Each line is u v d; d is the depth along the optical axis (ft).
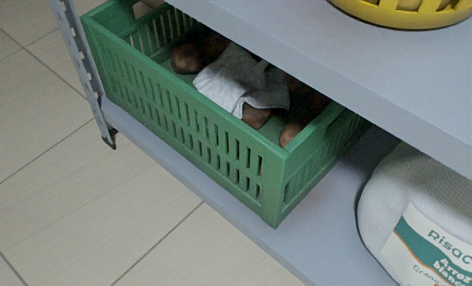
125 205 2.797
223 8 1.314
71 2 2.317
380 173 1.885
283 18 1.280
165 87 2.111
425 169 1.691
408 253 1.820
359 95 1.138
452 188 1.602
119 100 2.672
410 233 1.759
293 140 1.800
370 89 1.102
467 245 1.578
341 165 2.480
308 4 1.320
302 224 2.261
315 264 2.130
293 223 2.265
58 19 2.285
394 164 1.792
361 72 1.139
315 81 1.222
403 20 1.186
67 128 3.193
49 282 2.501
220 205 2.335
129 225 2.711
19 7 4.094
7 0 4.164
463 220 1.572
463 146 1.007
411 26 1.203
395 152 1.919
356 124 2.392
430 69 1.142
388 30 1.240
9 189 2.883
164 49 2.917
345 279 2.083
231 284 2.478
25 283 2.505
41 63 3.625
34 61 3.638
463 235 1.580
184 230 2.685
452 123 1.031
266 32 1.243
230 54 2.755
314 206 2.323
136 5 4.086
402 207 1.759
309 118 2.661
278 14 1.292
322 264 2.129
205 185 2.413
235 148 2.013
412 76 1.127
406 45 1.200
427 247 1.720
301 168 1.996
